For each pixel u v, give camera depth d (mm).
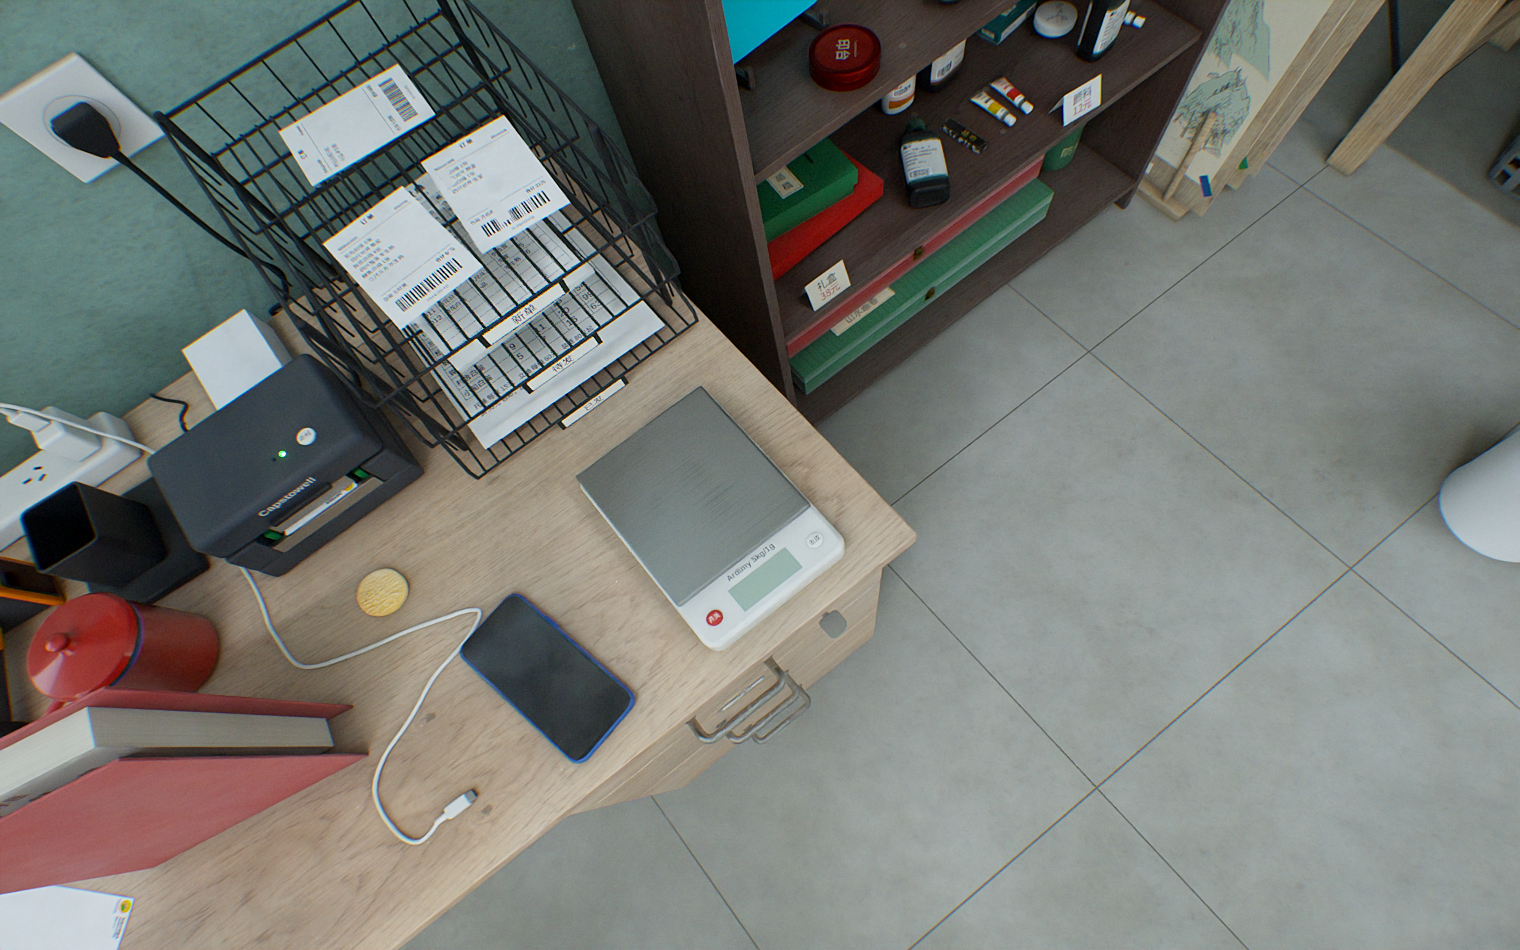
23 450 830
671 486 665
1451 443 1361
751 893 1259
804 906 1243
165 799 519
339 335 579
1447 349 1418
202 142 712
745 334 1197
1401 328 1442
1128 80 1196
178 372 874
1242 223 1557
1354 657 1265
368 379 596
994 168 1172
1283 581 1318
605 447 725
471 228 597
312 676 685
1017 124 1195
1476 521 1254
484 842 620
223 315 855
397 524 725
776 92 833
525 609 671
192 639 674
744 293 1045
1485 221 1493
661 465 672
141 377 850
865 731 1321
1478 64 1613
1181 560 1351
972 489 1441
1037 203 1445
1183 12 1215
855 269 1143
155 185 695
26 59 594
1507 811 1168
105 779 446
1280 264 1516
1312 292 1488
